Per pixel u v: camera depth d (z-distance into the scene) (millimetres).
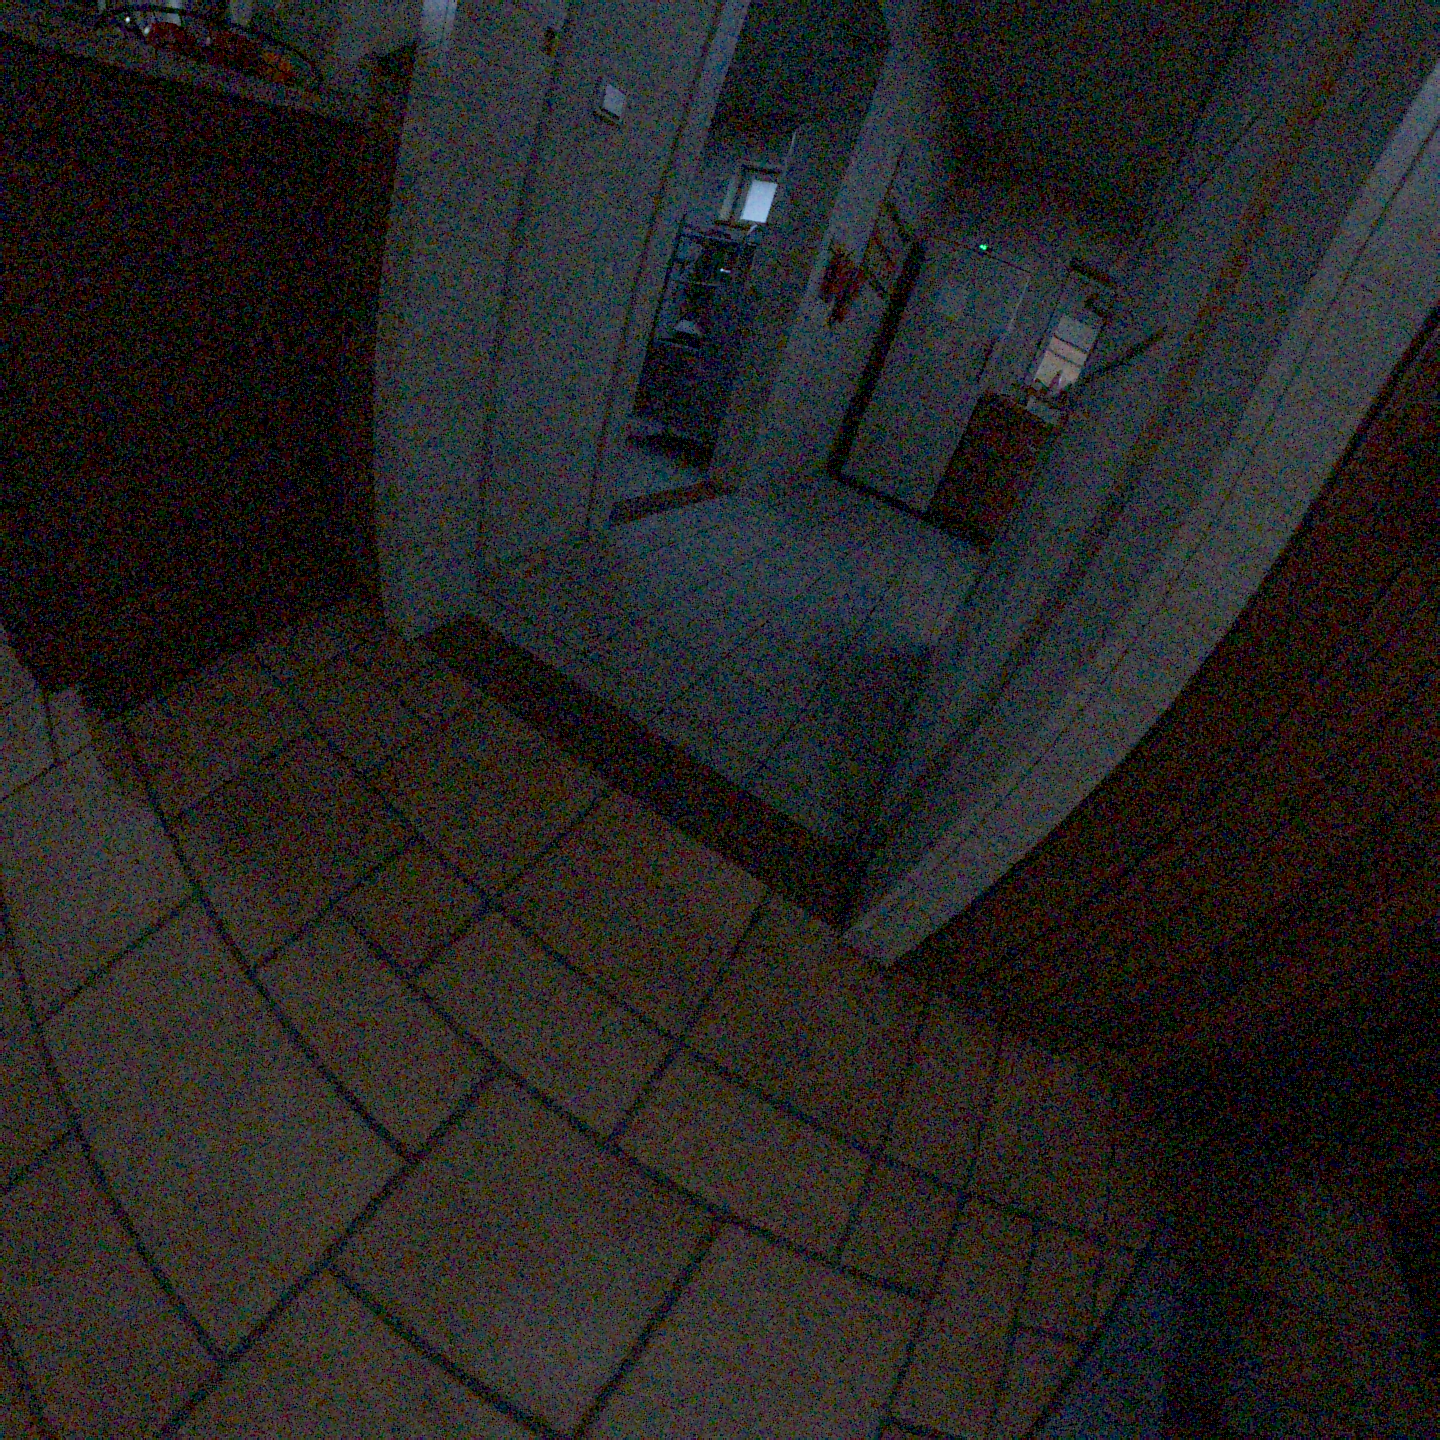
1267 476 203
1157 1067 484
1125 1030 490
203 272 328
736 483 2065
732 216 2895
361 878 534
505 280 677
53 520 320
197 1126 262
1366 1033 273
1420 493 136
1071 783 398
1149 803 370
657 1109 448
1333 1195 347
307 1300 200
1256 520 221
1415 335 100
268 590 722
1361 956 263
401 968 477
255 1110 303
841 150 1121
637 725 869
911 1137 467
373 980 454
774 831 778
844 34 1116
